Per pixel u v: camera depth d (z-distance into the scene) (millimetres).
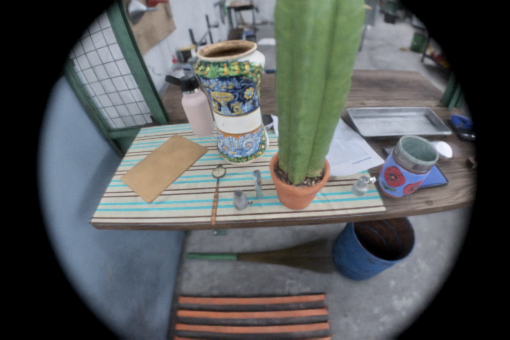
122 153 789
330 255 1232
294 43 179
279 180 330
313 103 213
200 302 1061
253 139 444
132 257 818
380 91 697
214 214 393
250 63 322
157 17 1065
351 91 704
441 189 398
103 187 693
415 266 1112
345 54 183
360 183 386
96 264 611
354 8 150
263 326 981
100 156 686
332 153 496
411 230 875
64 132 526
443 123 515
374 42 4121
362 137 514
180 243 1324
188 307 1084
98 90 673
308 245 1259
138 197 450
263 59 344
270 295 1107
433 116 552
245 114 392
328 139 276
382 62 3275
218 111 392
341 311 1012
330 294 1079
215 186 455
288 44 193
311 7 141
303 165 298
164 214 415
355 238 871
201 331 995
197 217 404
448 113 589
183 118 664
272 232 1371
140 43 912
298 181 329
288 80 223
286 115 261
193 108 507
